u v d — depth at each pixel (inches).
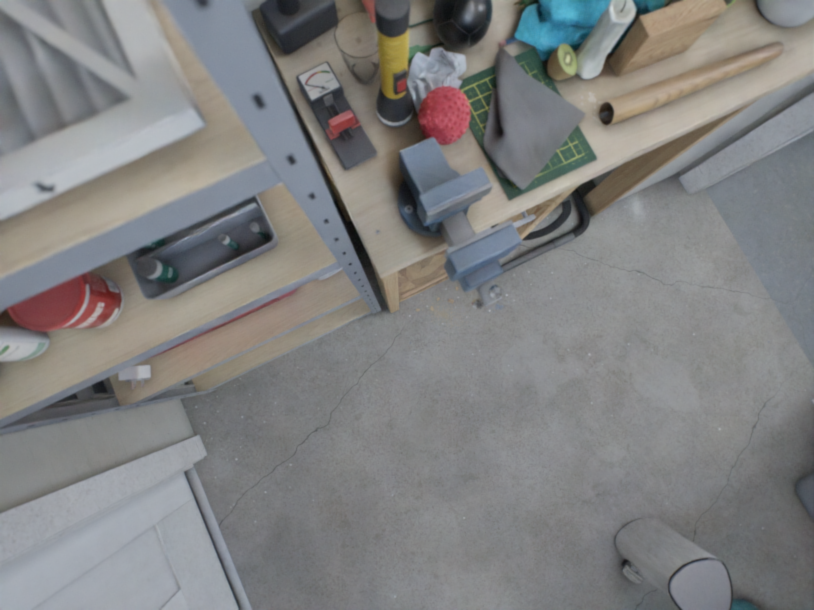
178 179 12.27
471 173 19.98
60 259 12.38
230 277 25.90
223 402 57.62
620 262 60.35
